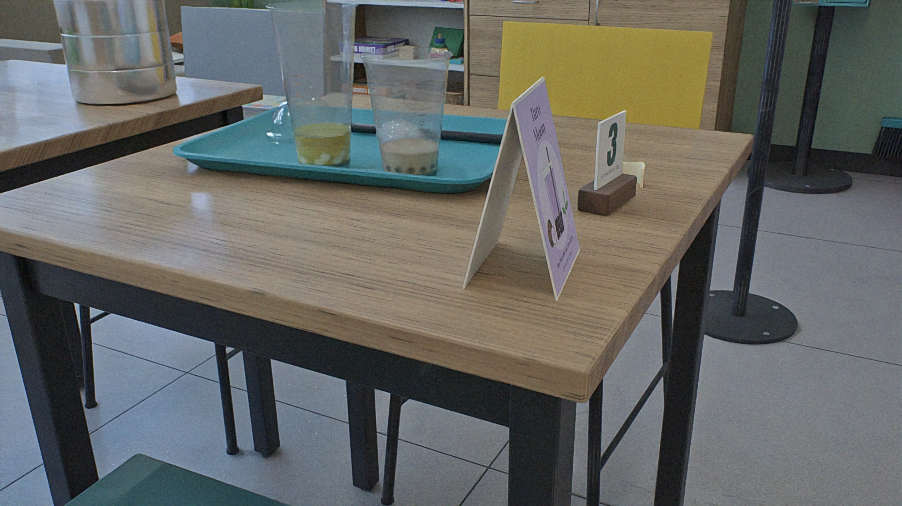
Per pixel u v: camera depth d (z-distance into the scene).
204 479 0.832
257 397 1.547
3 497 1.498
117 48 1.175
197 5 4.086
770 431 1.668
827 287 2.321
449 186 0.779
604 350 0.508
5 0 3.200
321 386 1.845
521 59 1.504
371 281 0.603
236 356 1.977
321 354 0.634
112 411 1.758
